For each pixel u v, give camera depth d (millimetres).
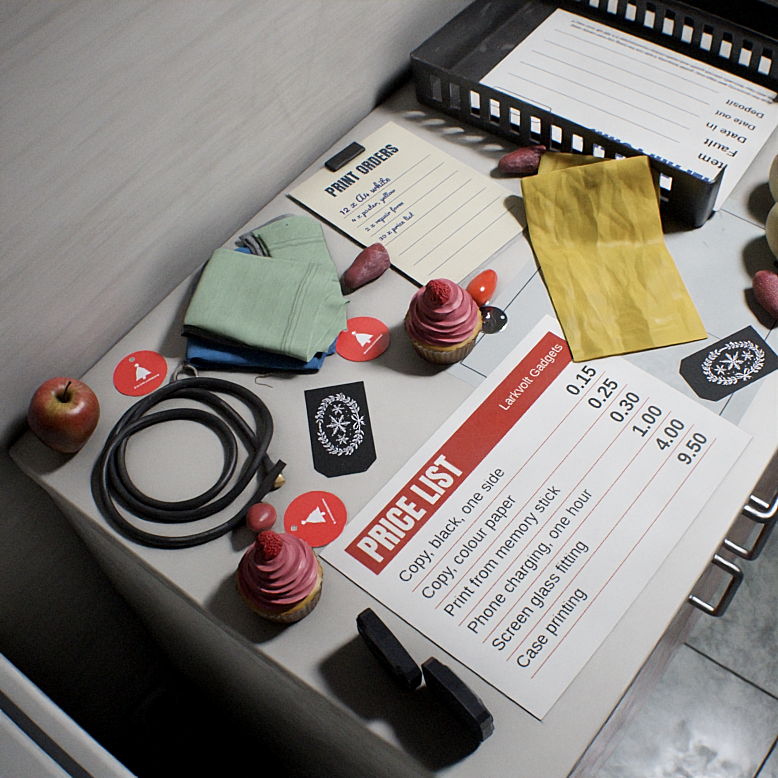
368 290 926
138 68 770
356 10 962
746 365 849
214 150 898
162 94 807
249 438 836
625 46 1091
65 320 846
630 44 1093
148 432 855
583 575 752
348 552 777
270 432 827
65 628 1069
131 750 1344
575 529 774
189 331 883
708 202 912
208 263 920
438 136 1039
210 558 784
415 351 883
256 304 893
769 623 1636
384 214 973
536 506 788
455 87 1078
